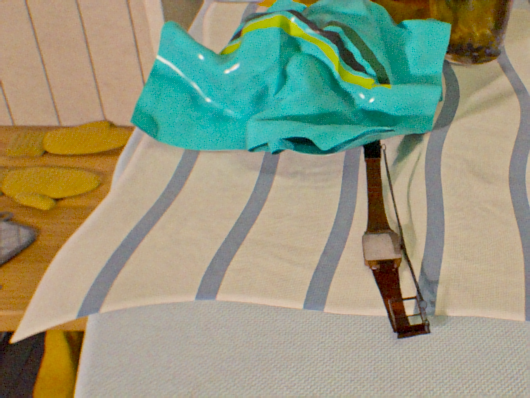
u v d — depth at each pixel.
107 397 0.316
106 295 0.362
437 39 0.529
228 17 0.648
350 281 0.379
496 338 0.352
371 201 0.433
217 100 0.493
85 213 1.124
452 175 0.460
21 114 1.316
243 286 0.373
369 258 0.386
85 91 1.296
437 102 0.499
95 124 1.301
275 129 0.438
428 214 0.428
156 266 0.382
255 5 0.672
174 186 0.441
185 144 0.473
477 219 0.426
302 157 0.472
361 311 0.362
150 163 0.459
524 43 0.628
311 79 0.464
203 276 0.377
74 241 0.396
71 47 1.249
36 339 1.418
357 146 0.438
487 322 0.360
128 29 1.235
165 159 0.463
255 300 0.365
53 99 1.307
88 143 1.248
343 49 0.485
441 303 0.368
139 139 0.483
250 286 0.373
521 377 0.333
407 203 0.435
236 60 0.459
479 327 0.357
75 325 0.969
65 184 1.150
